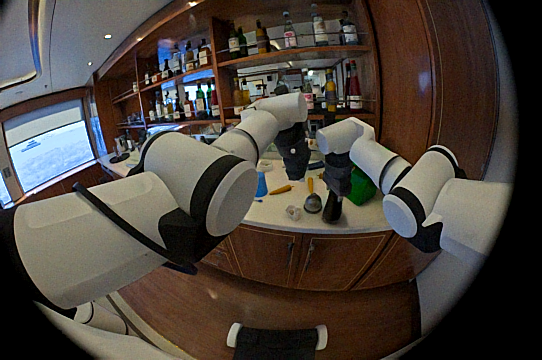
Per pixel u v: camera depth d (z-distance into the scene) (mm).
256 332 358
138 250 69
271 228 551
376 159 214
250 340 301
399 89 446
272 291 764
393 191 134
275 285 743
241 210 138
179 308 584
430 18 152
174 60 1129
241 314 581
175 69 1148
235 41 913
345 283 518
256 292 773
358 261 453
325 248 504
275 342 276
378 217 410
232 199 116
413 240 84
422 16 174
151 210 92
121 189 93
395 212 120
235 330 382
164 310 529
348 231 424
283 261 621
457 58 130
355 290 545
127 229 69
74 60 853
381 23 452
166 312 516
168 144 149
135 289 641
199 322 488
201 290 790
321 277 566
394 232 369
